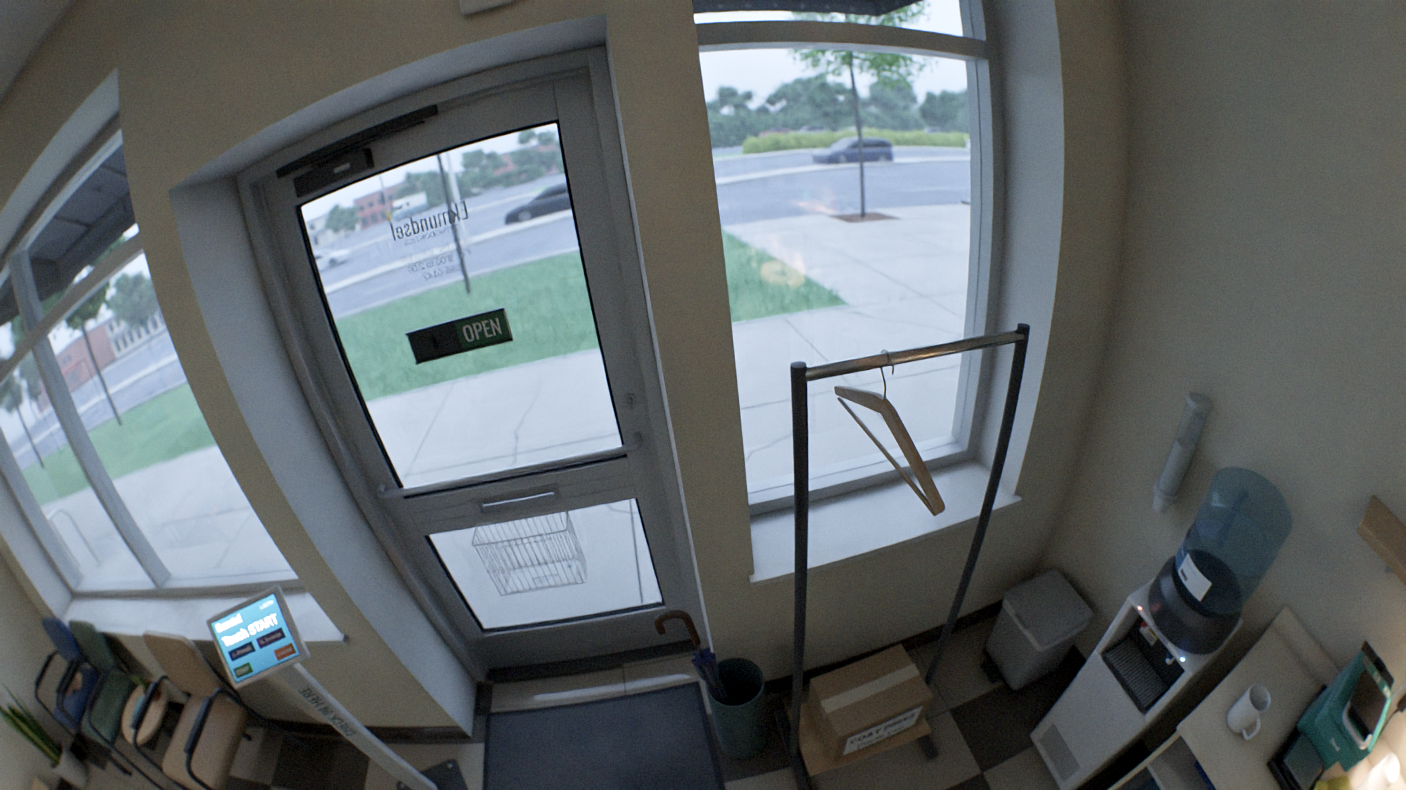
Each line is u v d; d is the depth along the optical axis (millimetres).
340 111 816
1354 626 350
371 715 1576
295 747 1539
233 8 484
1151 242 1013
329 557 1200
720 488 1269
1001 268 1381
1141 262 1074
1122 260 1150
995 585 1794
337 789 1400
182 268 720
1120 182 1028
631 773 1572
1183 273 924
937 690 1685
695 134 864
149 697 985
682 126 853
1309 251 485
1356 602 361
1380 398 332
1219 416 878
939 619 1814
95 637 1028
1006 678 1597
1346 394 439
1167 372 1060
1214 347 865
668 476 1585
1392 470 294
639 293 1294
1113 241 1119
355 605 1270
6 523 774
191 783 869
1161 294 1026
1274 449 687
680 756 1623
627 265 1253
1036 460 1473
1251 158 574
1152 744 1043
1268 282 638
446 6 647
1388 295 270
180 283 733
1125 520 1300
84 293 774
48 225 1050
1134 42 775
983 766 1353
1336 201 360
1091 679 1083
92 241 1484
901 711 1326
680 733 1710
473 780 1537
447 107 1005
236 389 910
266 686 1431
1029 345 1333
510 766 1598
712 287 1020
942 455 1713
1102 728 1001
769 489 1697
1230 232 722
